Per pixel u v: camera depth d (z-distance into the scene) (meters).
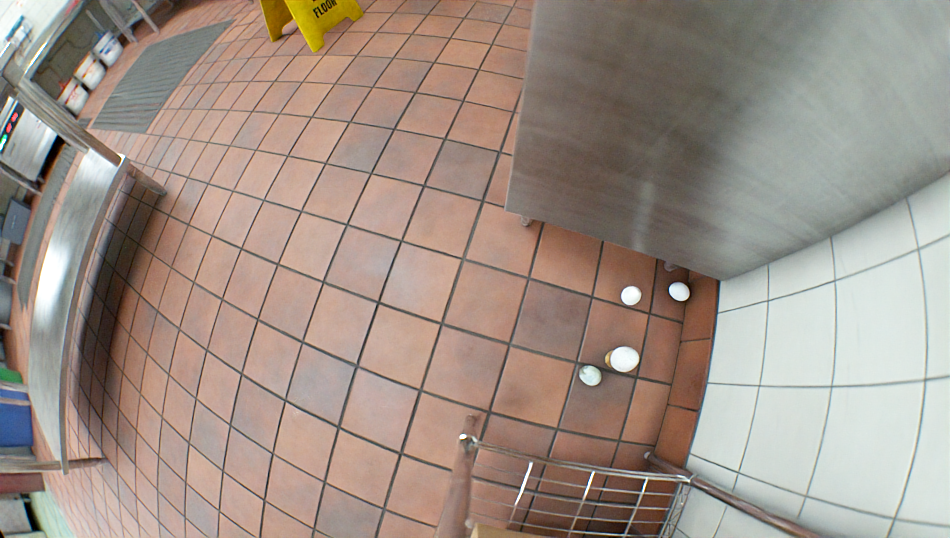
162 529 0.455
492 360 0.677
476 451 0.623
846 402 0.197
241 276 0.725
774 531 0.206
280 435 0.612
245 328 0.685
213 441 0.590
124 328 0.664
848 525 0.102
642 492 0.417
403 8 1.051
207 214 0.780
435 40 0.973
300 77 0.937
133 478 0.498
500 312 0.707
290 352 0.673
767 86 0.180
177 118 0.927
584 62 0.250
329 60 0.957
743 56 0.169
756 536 0.230
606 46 0.225
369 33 1.000
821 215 0.269
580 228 0.580
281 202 0.786
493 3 1.057
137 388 0.606
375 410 0.642
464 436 0.451
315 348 0.681
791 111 0.184
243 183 0.808
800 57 0.135
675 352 0.677
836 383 0.226
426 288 0.722
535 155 0.417
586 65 0.253
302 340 0.686
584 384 0.661
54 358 0.362
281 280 0.723
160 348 0.653
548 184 0.475
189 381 0.633
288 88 0.922
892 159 0.131
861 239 0.229
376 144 0.835
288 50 0.997
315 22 0.898
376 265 0.736
